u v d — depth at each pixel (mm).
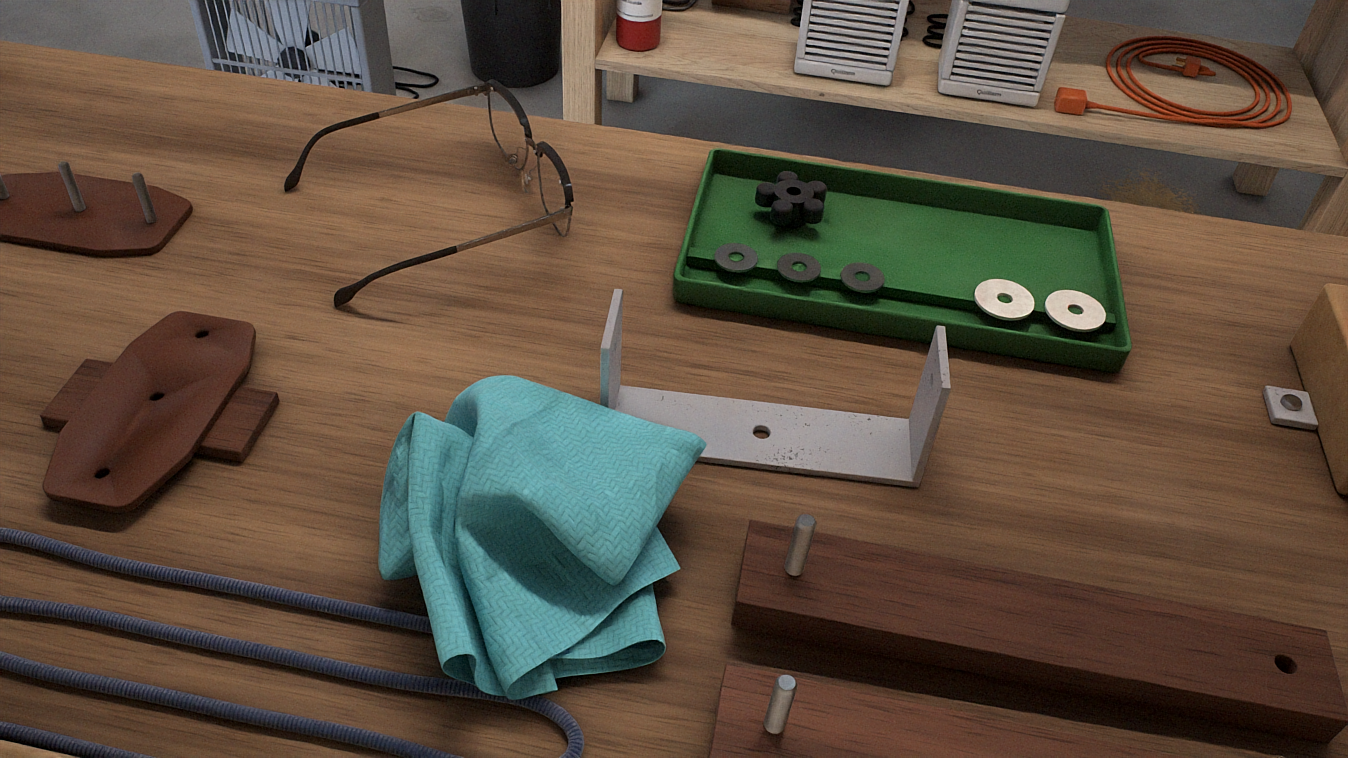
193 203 639
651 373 559
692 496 504
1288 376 582
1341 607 477
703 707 429
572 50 1929
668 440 470
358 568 466
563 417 484
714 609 461
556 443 468
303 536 477
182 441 495
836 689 412
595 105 2004
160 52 2456
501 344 568
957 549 490
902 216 660
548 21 2340
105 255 600
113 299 577
